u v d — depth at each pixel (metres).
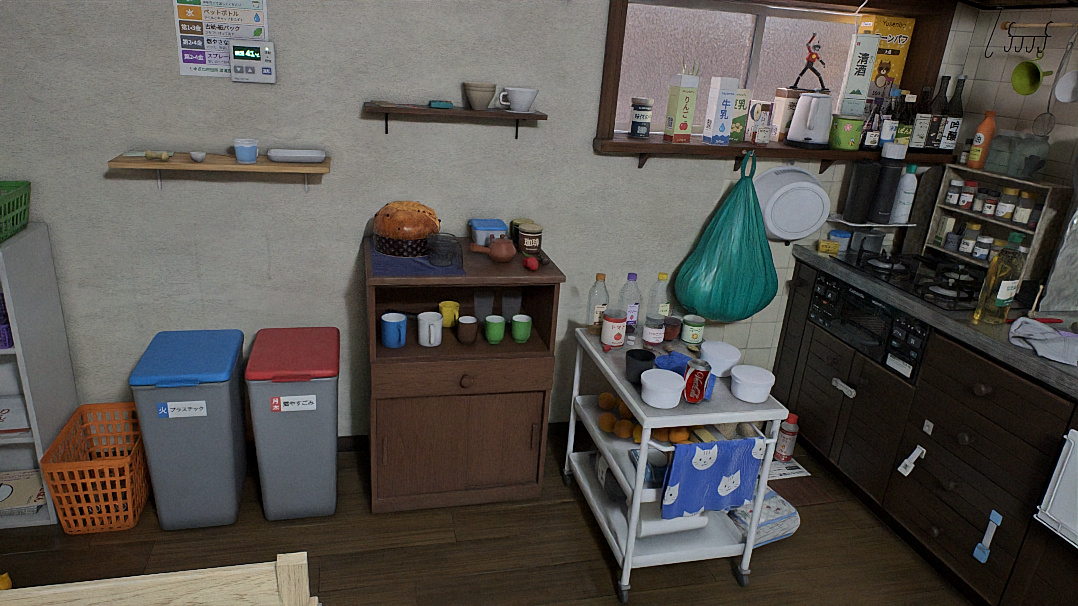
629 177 2.570
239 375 2.278
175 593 0.969
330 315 2.485
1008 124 2.560
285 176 2.282
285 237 2.351
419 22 2.213
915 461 2.275
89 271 2.242
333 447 2.227
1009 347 1.917
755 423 2.933
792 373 2.904
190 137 2.174
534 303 2.439
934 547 2.207
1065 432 1.799
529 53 2.328
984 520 2.029
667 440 2.249
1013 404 1.933
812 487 2.665
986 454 2.019
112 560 2.062
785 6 2.658
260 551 2.139
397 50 2.227
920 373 2.253
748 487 1.931
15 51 1.988
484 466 2.392
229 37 2.102
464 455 2.334
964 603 2.143
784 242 2.831
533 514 2.400
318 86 2.209
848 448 2.588
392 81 2.257
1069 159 2.346
